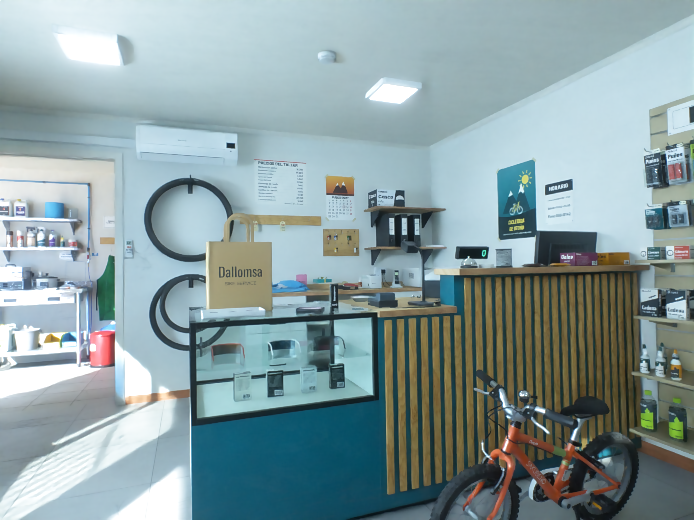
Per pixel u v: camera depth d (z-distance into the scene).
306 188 4.085
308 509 1.752
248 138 3.903
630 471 1.846
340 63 2.651
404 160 4.477
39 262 5.203
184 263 3.681
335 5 2.060
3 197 5.090
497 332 2.102
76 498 2.066
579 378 2.301
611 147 2.640
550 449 1.627
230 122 3.698
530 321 2.177
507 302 2.128
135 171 3.562
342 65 2.678
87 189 5.405
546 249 2.526
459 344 2.021
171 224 3.651
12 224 5.115
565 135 2.959
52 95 3.067
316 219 4.095
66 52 2.381
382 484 1.873
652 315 2.209
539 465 2.190
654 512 1.875
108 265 5.412
